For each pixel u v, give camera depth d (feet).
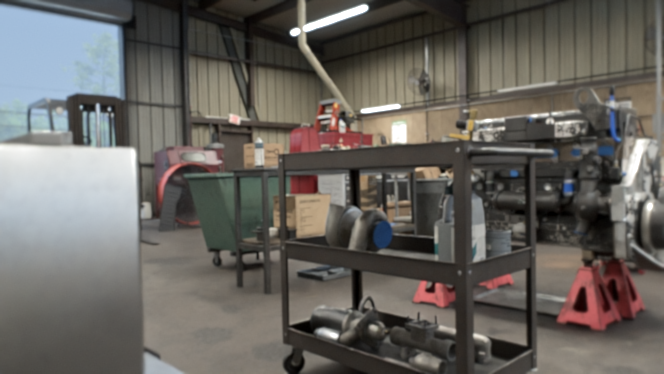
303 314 10.334
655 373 6.955
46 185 2.072
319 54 49.348
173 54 39.883
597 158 8.886
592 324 8.888
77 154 2.153
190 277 14.479
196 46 41.215
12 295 1.992
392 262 5.750
